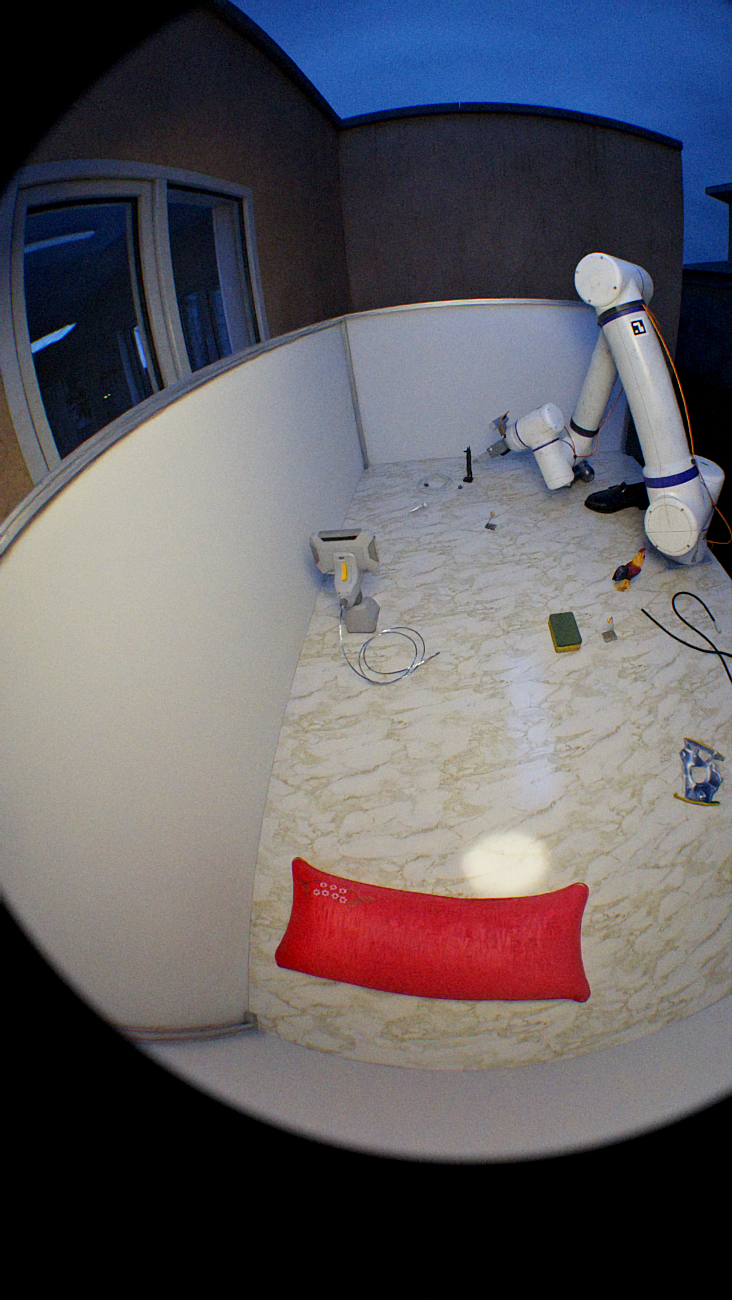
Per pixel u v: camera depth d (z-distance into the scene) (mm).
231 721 503
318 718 700
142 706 304
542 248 2120
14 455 220
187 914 216
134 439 324
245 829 445
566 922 333
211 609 502
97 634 249
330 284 1849
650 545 1096
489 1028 224
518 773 605
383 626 904
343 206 1827
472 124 1480
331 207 1650
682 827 465
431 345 1336
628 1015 200
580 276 694
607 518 1221
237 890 349
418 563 1087
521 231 2041
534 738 659
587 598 942
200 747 403
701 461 916
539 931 321
